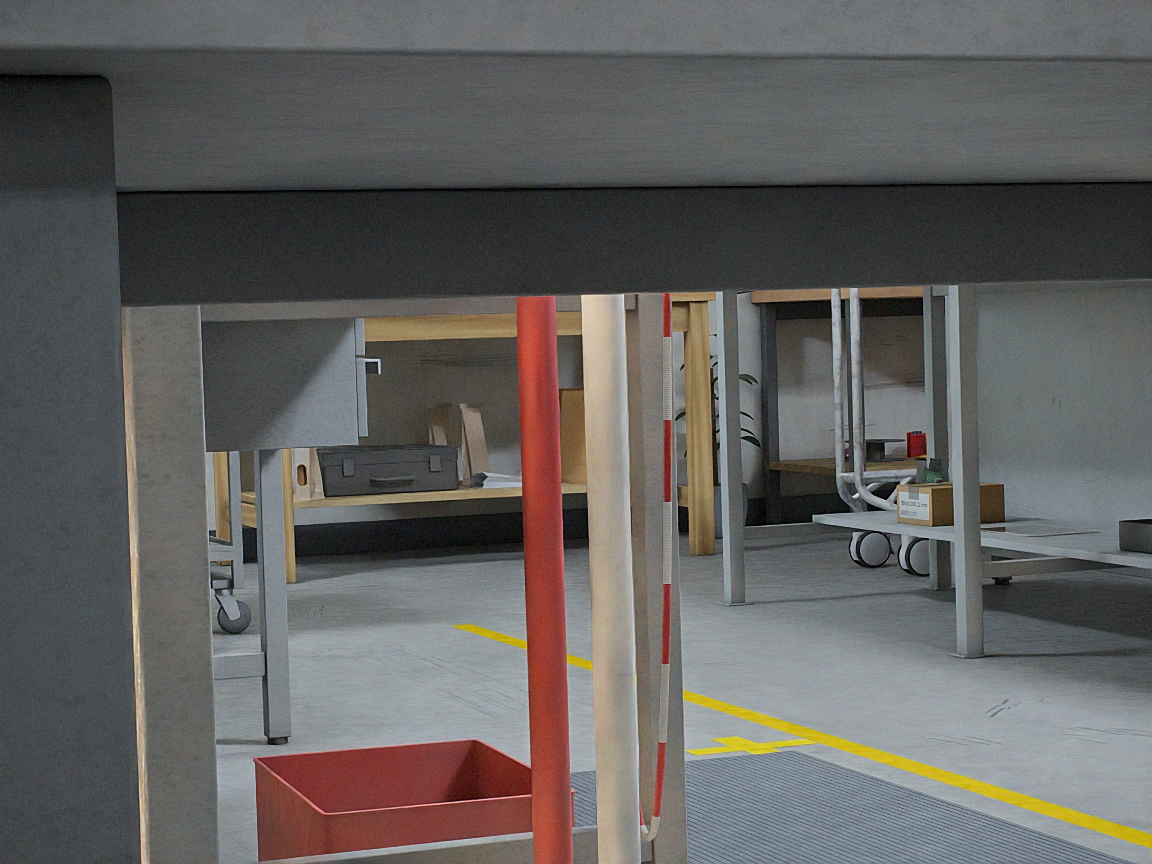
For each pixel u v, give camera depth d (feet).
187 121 2.467
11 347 1.990
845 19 2.065
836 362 22.728
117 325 2.022
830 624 19.026
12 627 1.997
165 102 2.260
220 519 25.345
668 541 7.900
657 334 8.959
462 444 25.638
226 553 19.421
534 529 8.272
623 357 7.728
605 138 2.859
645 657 9.014
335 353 12.730
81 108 2.005
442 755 10.967
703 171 3.550
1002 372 20.578
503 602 21.227
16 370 1.992
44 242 1.997
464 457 25.646
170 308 4.368
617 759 7.745
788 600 20.725
